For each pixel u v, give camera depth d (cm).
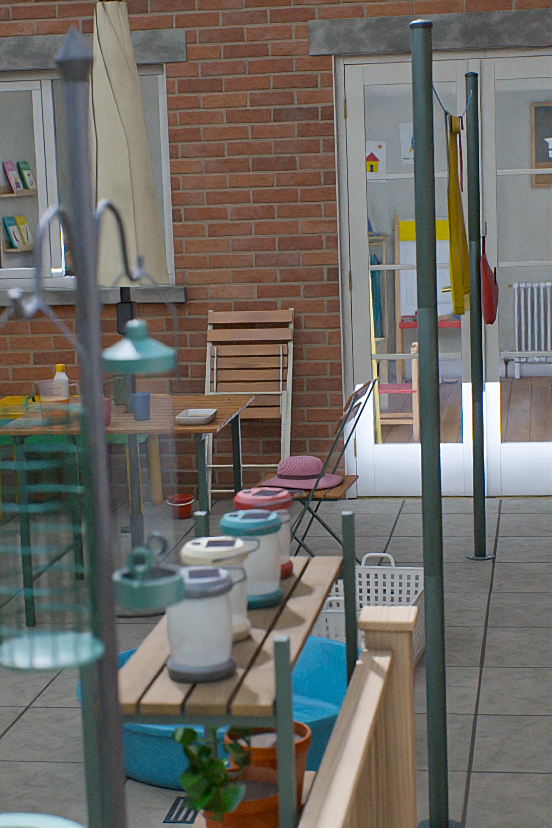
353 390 794.1
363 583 568.9
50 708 510.2
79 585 131.0
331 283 784.5
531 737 469.5
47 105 799.2
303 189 779.3
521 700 501.0
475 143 650.1
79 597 137.2
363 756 231.2
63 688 528.7
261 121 777.4
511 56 757.8
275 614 245.9
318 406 795.0
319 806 212.0
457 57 761.6
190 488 811.3
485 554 676.8
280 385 778.1
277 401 778.9
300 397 795.5
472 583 637.6
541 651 549.0
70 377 811.9
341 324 786.6
